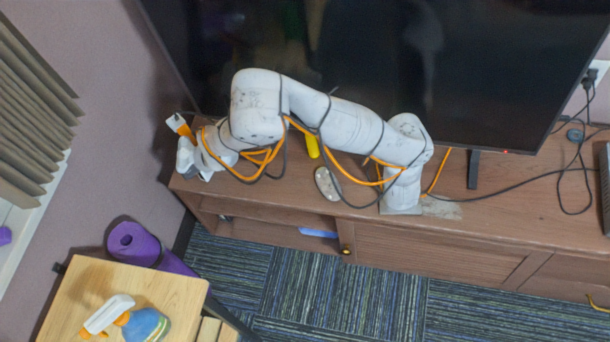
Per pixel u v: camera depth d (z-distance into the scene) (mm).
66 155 1105
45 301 1183
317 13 963
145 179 1569
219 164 1003
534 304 1650
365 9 927
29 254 1111
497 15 870
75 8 1152
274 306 1764
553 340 1588
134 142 1478
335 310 1729
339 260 1816
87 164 1273
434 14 900
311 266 1819
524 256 1286
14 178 917
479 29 909
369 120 871
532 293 1527
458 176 1310
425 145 987
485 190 1280
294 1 948
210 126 990
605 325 1589
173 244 1826
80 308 1077
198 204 1598
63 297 1095
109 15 1280
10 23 905
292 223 1534
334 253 1676
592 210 1216
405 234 1311
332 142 851
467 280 1552
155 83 1552
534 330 1611
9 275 1042
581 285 1369
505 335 1615
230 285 1824
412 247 1398
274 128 705
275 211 1562
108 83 1315
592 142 1306
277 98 712
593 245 1173
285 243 1718
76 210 1254
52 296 1205
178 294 1063
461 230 1235
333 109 811
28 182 940
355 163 1370
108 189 1379
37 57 989
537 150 1216
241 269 1849
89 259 1133
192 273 1635
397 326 1675
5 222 1024
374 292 1742
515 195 1262
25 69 899
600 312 1610
